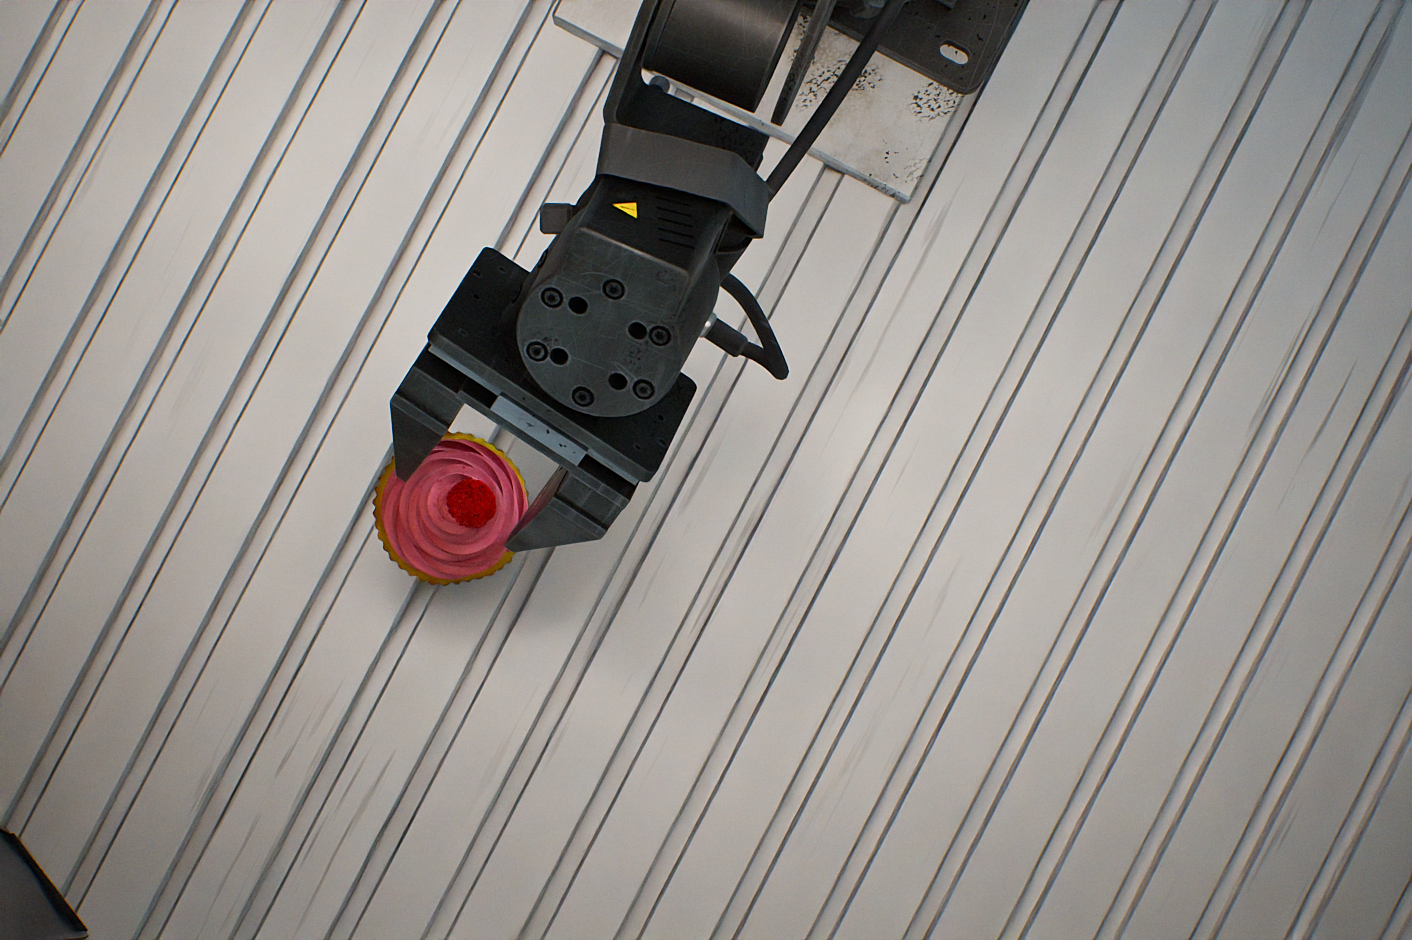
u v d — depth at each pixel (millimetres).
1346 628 1459
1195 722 1457
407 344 1466
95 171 1470
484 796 1454
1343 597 1460
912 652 1458
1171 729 1456
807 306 1467
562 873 1464
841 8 1446
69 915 1448
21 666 1457
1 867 1419
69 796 1454
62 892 1452
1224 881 1464
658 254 1121
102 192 1469
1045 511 1474
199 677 1457
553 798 1454
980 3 1447
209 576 1459
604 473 1252
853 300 1479
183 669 1466
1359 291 1468
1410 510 1474
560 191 1470
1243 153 1471
